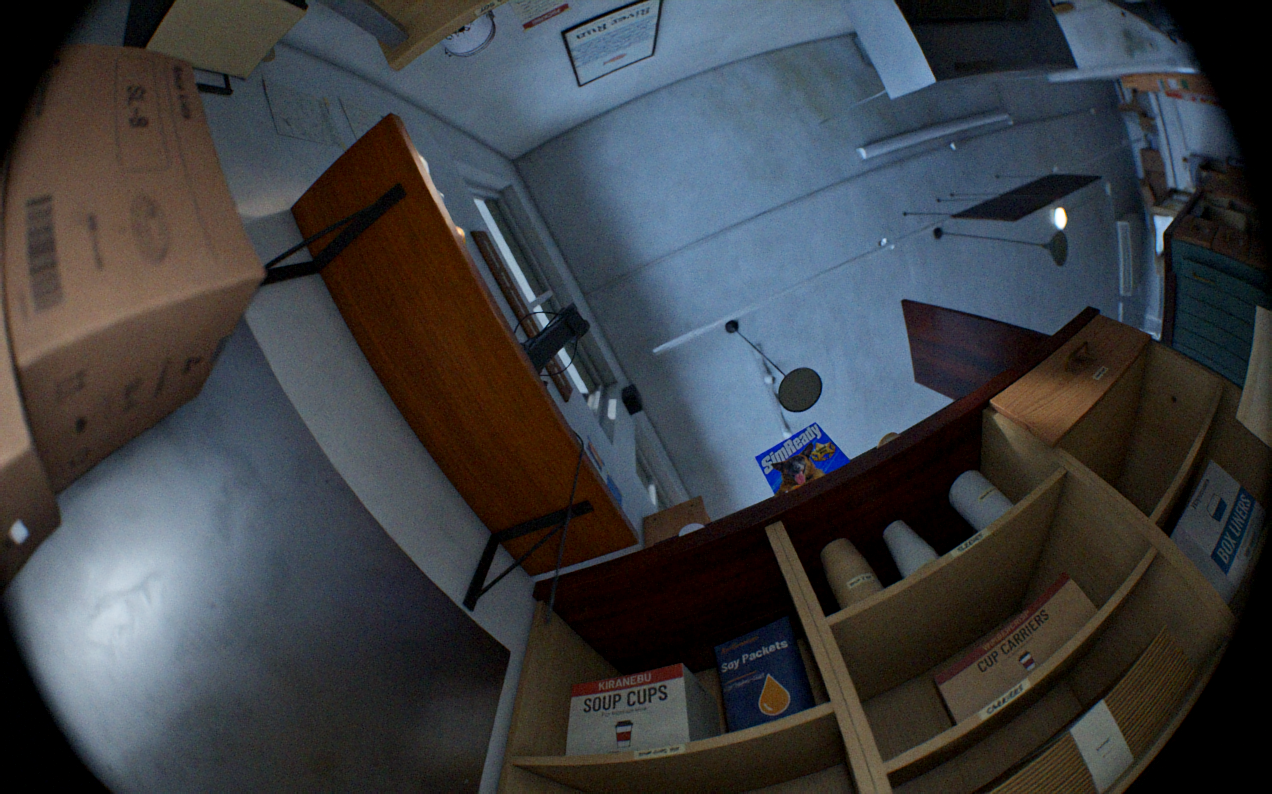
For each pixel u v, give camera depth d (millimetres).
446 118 1592
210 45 190
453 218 1318
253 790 116
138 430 181
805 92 2504
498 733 499
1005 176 2542
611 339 3358
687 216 2963
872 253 2698
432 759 357
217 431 319
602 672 881
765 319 3268
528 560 838
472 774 392
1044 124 2162
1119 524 247
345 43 702
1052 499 410
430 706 423
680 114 2645
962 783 305
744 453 3771
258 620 269
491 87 1525
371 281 604
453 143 1618
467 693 503
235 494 317
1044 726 267
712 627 870
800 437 1033
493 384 675
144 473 198
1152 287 2457
